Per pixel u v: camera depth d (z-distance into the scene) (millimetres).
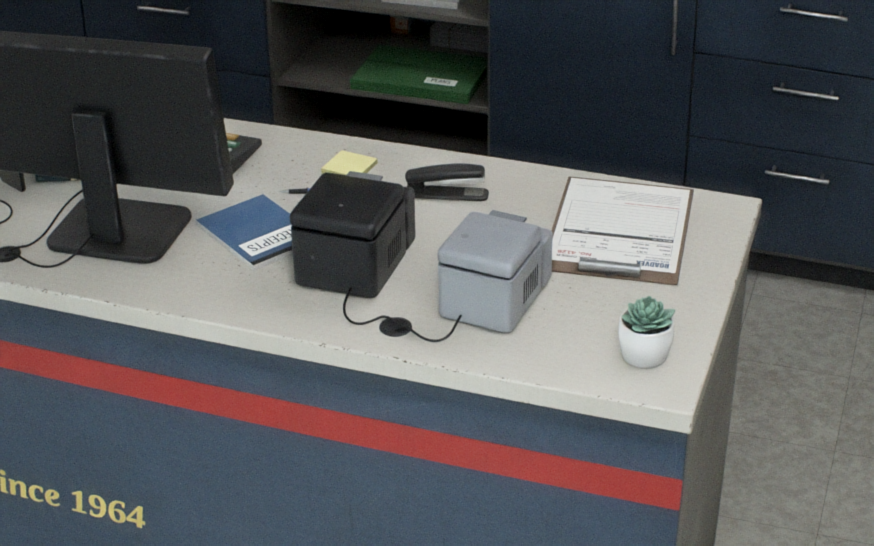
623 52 4000
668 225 2662
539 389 2301
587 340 2391
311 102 4723
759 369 3906
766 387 3843
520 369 2333
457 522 2543
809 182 4014
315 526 2661
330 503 2619
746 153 4033
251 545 2744
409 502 2555
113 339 2587
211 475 2682
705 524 2867
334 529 2649
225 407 2580
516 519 2496
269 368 2501
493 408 2389
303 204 2475
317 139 2956
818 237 4090
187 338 2528
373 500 2581
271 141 2954
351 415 2493
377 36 4676
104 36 4525
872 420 3719
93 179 2565
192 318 2463
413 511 2563
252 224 2680
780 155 4002
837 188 3995
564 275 2545
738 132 4009
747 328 4058
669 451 2320
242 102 4487
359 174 2554
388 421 2476
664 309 2331
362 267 2461
